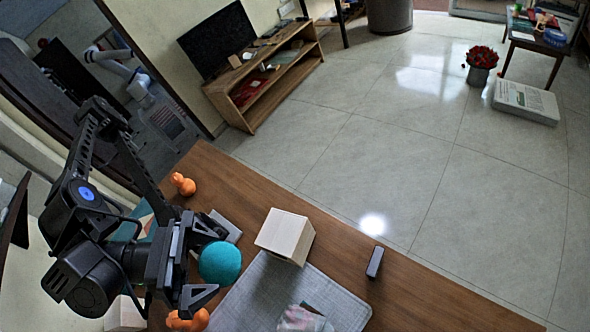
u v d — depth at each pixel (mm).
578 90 1078
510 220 917
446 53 1863
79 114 399
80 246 171
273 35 2040
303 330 390
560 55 937
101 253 192
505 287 761
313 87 2193
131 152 499
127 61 4363
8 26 1581
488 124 1283
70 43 3218
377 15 2244
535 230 826
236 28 1781
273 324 429
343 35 2343
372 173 1404
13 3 1291
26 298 331
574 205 767
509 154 1110
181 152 2339
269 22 2170
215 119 2161
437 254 991
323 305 423
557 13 1179
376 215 1234
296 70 2370
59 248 184
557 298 602
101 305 160
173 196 797
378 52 2218
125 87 4568
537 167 985
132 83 1819
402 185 1282
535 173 974
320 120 1864
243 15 1772
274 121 2070
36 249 491
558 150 964
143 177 480
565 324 516
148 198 469
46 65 2358
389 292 398
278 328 407
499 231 916
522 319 263
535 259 755
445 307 341
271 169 1722
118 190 1627
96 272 168
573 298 554
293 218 469
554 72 1051
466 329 302
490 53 1259
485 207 1015
